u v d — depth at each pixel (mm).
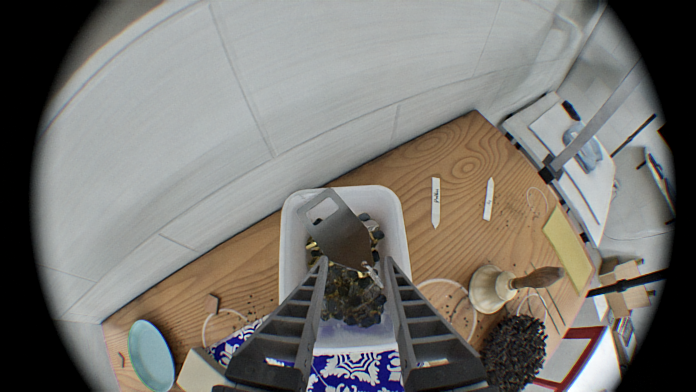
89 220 123
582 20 343
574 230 335
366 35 187
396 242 244
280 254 228
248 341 90
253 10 113
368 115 303
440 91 346
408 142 426
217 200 260
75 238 113
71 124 62
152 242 227
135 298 281
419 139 430
